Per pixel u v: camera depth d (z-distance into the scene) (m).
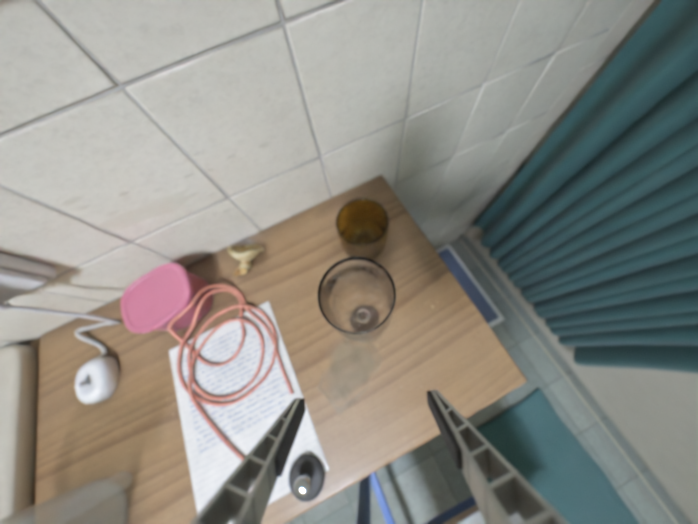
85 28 0.153
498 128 0.495
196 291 0.343
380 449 0.289
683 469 0.704
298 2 0.190
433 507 0.874
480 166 0.614
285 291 0.374
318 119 0.289
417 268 0.369
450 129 0.424
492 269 1.179
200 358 0.344
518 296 1.050
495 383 0.303
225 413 0.319
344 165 0.379
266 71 0.221
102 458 0.312
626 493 0.837
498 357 0.314
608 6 0.343
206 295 0.352
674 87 0.381
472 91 0.367
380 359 0.326
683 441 0.668
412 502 0.884
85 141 0.203
